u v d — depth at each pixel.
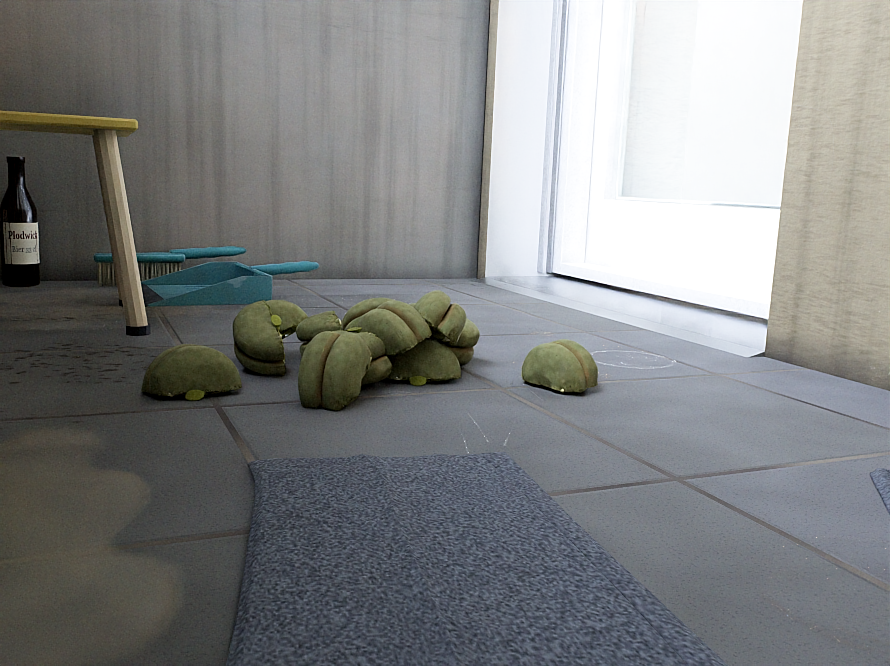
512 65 1.911
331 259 1.863
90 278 1.675
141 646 0.398
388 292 1.692
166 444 0.693
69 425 0.733
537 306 1.586
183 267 1.741
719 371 1.073
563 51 1.935
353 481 0.604
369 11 1.803
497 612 0.431
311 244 1.839
